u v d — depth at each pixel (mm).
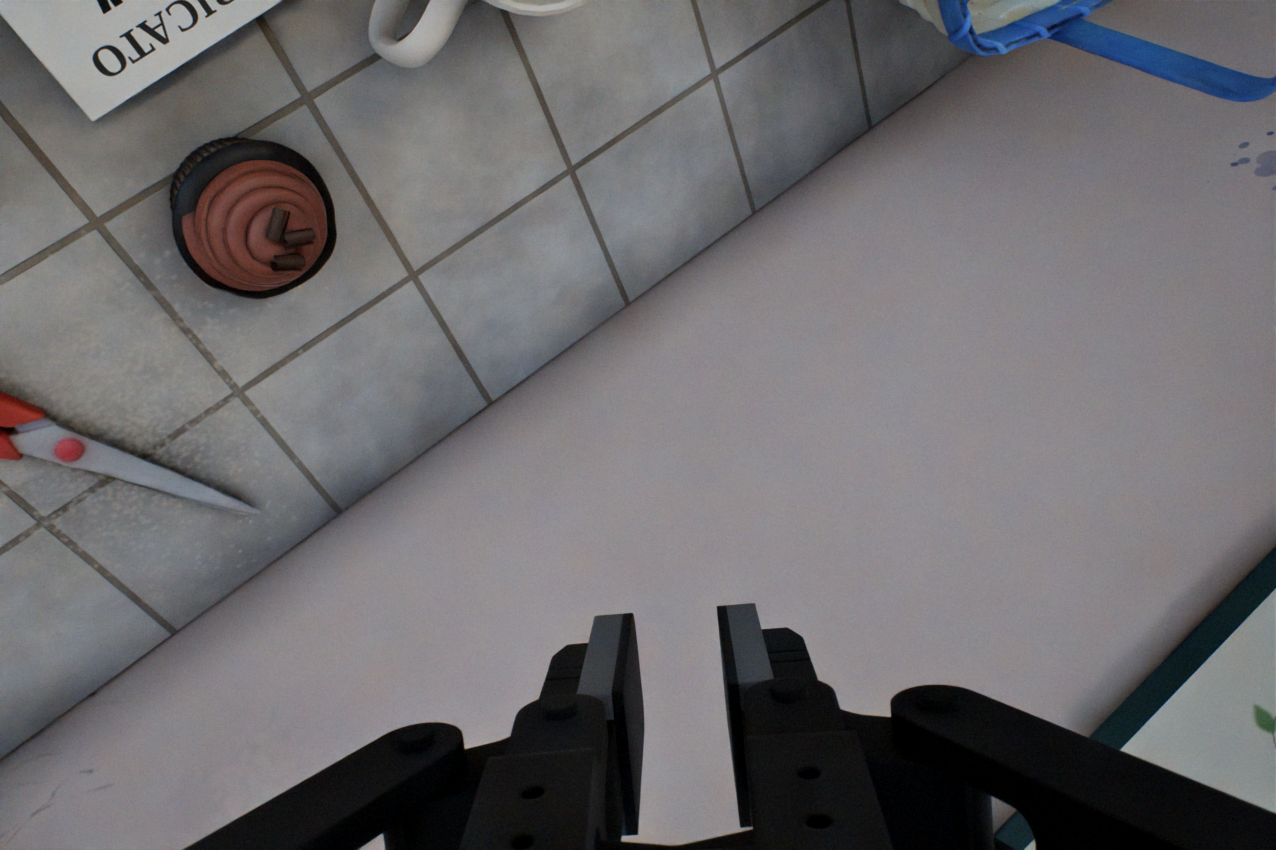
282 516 512
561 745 124
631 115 525
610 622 169
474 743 407
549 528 478
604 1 487
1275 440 390
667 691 396
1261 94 445
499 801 102
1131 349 444
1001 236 524
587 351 566
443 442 549
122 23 359
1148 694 329
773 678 140
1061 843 103
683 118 546
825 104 601
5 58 361
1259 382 411
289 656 473
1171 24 613
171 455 463
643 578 440
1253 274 453
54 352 414
